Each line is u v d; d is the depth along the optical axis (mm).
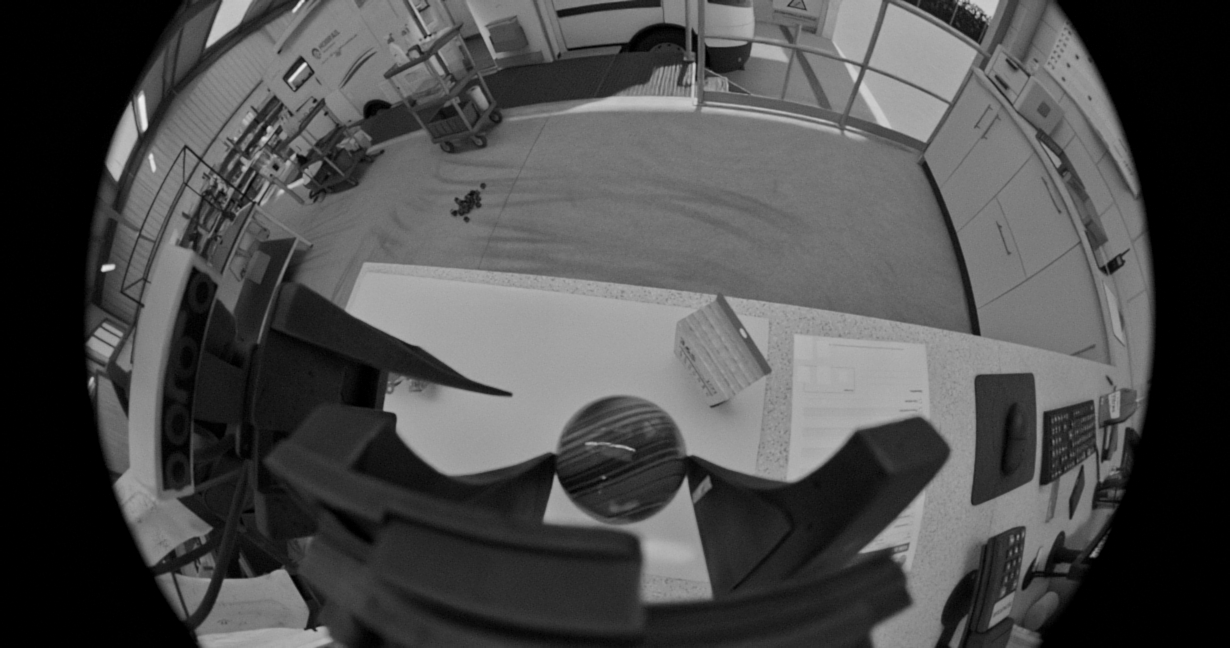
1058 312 362
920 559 176
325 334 89
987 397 217
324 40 1675
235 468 69
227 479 59
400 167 2168
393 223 1877
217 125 2318
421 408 345
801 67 2813
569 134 1850
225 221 3543
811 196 1410
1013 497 144
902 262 1196
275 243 2058
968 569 134
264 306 1689
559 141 1838
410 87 2738
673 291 351
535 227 1592
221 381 50
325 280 1860
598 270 1435
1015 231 615
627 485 107
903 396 259
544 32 2070
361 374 143
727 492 84
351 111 2954
